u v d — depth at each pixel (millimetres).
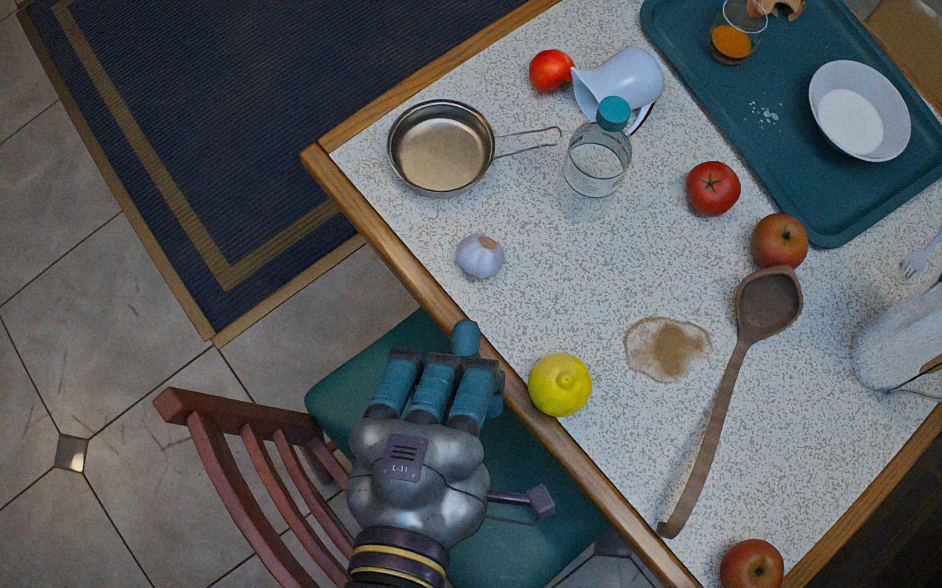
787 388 889
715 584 823
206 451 740
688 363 893
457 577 1075
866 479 861
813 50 1026
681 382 887
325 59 1849
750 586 762
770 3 1013
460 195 940
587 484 850
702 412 878
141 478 1551
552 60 933
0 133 1770
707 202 904
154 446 1572
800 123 989
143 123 1786
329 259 1701
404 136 958
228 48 1852
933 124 984
